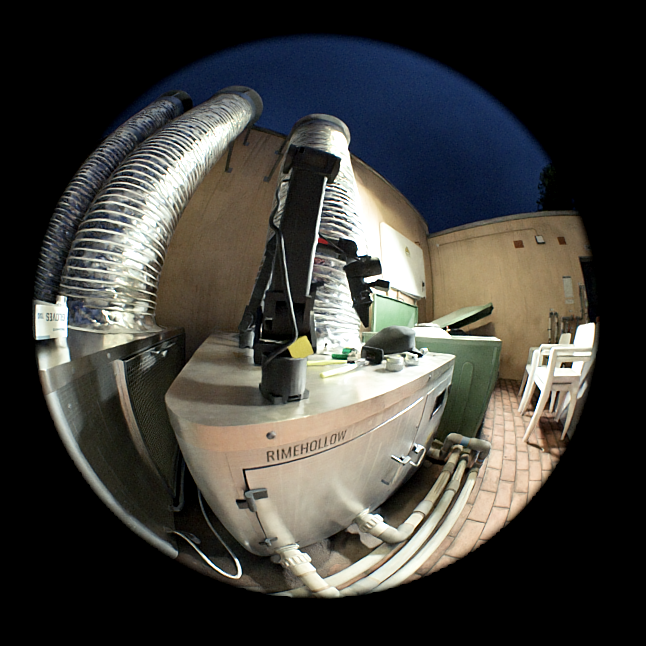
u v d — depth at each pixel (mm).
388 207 2104
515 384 1009
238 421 125
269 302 195
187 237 1014
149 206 364
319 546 139
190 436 98
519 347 1199
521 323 1208
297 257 199
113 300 294
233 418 127
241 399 172
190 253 1043
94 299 203
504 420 531
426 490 326
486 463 281
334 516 184
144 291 473
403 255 2009
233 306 1256
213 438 104
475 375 574
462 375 635
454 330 1847
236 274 1266
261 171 1320
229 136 669
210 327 1151
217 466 101
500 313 1609
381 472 257
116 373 169
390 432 251
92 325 187
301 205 186
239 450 115
